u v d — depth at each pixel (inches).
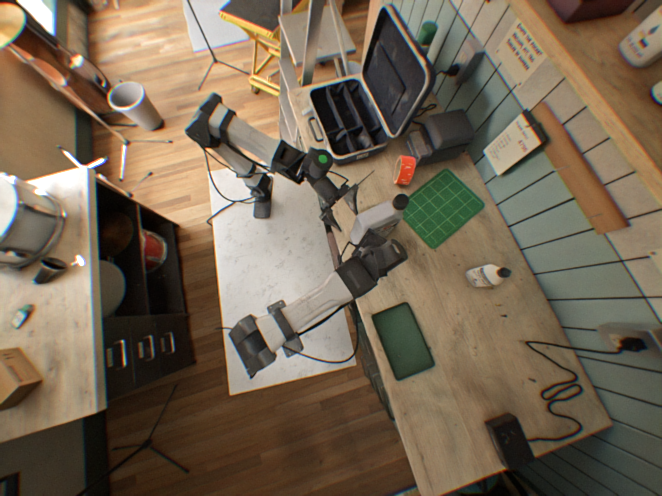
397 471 53.14
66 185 40.37
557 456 36.37
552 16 16.29
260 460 53.85
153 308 58.90
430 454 25.85
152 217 60.66
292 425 55.68
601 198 21.52
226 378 58.42
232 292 33.03
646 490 25.17
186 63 86.45
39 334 33.86
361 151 33.70
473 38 29.96
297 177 23.72
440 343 28.91
